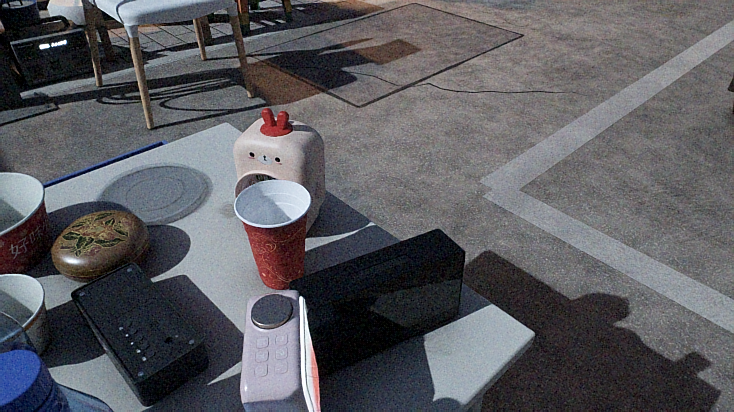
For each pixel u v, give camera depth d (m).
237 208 0.531
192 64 2.482
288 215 0.584
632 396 1.107
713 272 1.413
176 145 0.828
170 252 0.630
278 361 0.383
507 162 1.838
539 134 2.003
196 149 0.819
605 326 1.257
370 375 0.498
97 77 2.228
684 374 1.153
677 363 1.176
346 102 2.187
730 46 2.811
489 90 2.311
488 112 2.141
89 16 2.046
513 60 2.596
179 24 2.931
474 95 2.267
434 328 0.544
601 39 2.861
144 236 0.599
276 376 0.373
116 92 2.227
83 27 2.863
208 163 0.788
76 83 2.285
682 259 1.452
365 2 3.321
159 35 2.786
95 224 0.594
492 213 1.603
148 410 0.465
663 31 2.986
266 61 2.525
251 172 0.600
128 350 0.472
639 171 1.807
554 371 1.153
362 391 0.484
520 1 3.410
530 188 1.713
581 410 1.079
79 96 2.190
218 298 0.572
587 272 1.404
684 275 1.401
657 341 1.224
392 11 3.187
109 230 0.586
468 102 2.212
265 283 0.586
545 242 1.499
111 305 0.514
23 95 2.183
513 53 2.671
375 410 0.469
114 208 0.696
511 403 1.089
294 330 0.405
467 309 0.566
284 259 0.547
